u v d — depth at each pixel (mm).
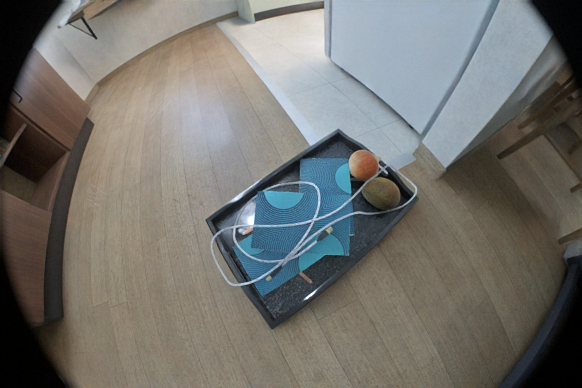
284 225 374
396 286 352
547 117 554
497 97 208
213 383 279
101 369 262
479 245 358
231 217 455
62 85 536
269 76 745
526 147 474
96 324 329
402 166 482
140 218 485
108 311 351
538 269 284
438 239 384
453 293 321
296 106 630
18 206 269
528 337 211
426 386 235
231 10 1417
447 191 436
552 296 233
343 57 634
